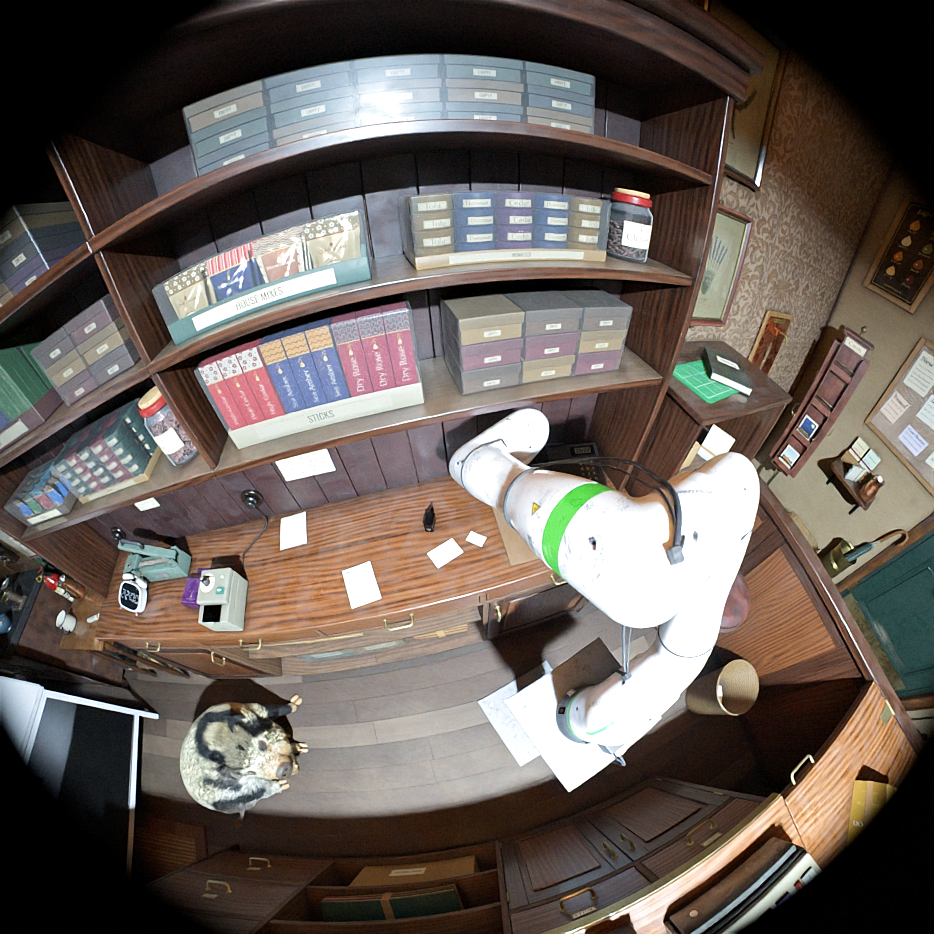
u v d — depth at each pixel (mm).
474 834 848
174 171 268
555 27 175
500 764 1107
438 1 131
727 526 264
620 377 711
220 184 235
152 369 359
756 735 880
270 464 868
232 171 222
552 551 348
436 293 667
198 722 764
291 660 1350
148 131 188
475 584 862
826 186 473
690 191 408
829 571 1212
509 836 832
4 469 351
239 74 180
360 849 754
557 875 431
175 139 225
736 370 789
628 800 772
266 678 1348
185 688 1195
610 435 1027
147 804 610
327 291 421
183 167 272
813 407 1171
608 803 820
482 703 1317
